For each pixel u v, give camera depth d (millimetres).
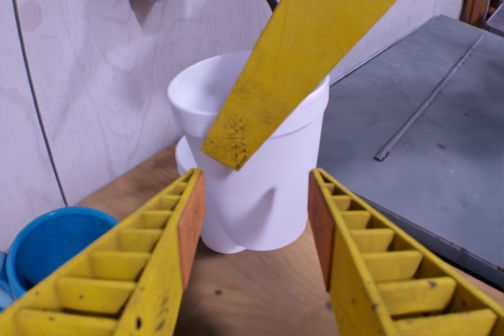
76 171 398
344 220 117
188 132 191
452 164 467
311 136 197
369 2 108
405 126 522
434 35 835
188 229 125
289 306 324
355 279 86
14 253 219
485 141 510
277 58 133
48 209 386
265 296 331
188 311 317
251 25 523
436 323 65
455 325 64
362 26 114
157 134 473
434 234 380
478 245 365
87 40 345
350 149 484
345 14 113
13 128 319
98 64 367
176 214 116
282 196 209
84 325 65
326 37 121
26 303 69
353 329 85
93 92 376
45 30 306
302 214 232
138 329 70
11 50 288
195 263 356
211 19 461
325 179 152
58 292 79
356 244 104
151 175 447
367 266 91
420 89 617
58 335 66
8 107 307
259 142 165
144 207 121
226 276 347
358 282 83
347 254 95
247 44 533
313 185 149
